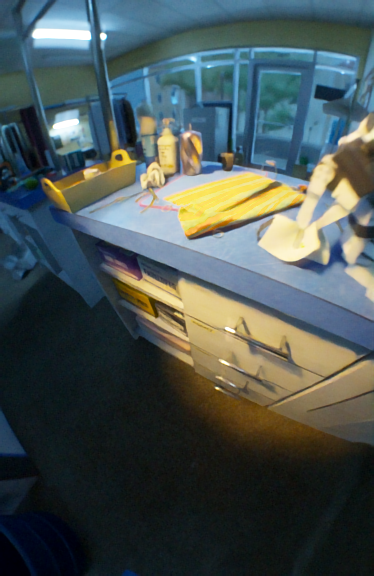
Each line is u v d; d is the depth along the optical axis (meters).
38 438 0.704
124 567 0.335
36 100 0.462
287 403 0.620
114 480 0.633
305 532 0.440
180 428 0.829
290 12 0.929
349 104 0.826
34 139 2.054
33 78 0.385
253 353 0.464
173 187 0.461
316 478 0.615
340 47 1.118
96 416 0.841
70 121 2.803
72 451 0.697
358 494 0.508
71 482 0.588
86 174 0.404
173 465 0.706
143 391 0.952
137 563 0.360
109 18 1.004
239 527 0.499
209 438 0.796
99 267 0.699
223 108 2.487
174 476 0.671
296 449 0.729
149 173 0.478
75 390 0.924
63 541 0.322
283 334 0.346
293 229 0.251
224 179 0.492
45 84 1.967
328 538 0.392
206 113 2.439
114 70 2.608
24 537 0.219
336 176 0.166
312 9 0.761
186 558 0.397
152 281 0.595
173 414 0.876
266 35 1.409
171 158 0.533
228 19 1.301
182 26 1.501
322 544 0.378
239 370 0.485
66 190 0.353
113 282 0.792
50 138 0.625
